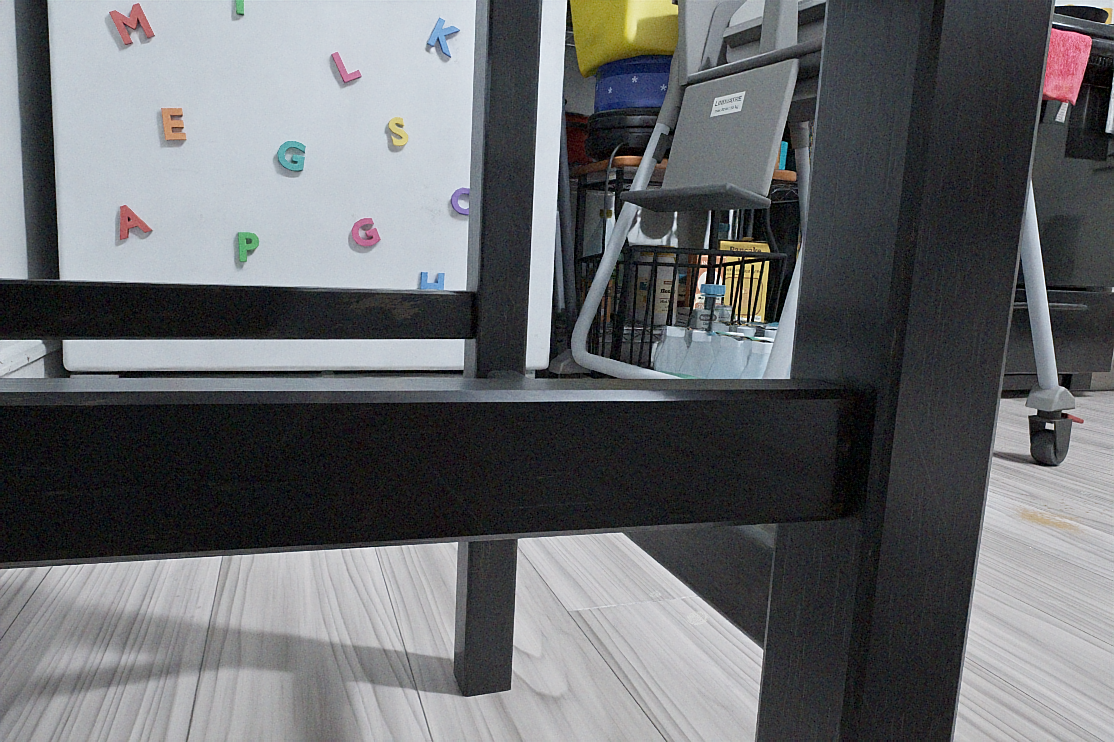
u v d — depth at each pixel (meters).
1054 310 1.898
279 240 1.170
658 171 1.477
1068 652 0.647
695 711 0.536
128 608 0.643
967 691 0.579
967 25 0.160
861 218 0.176
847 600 0.181
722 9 1.329
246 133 1.132
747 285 2.038
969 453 0.180
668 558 0.276
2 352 0.971
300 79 1.145
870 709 0.181
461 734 0.498
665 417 0.164
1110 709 0.564
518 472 0.157
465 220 1.257
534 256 1.305
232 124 1.124
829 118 0.186
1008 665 0.620
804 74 1.100
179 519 0.140
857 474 0.177
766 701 0.210
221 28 1.101
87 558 0.137
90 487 0.135
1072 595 0.763
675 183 1.256
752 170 1.101
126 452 0.136
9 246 1.040
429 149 1.221
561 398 0.157
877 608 0.177
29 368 1.058
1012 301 0.177
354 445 0.147
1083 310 1.930
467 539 0.157
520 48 0.482
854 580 0.178
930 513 0.178
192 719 0.500
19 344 1.034
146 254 1.114
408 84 1.196
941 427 0.175
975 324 0.174
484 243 0.494
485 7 0.478
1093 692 0.586
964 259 0.170
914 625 0.182
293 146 1.148
